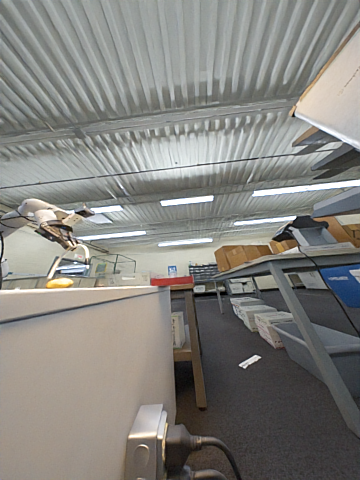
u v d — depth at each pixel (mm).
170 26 1132
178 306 3012
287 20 1147
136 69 1339
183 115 1488
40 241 3681
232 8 1063
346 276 1728
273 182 3067
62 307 111
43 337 96
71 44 1167
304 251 669
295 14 1111
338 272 1813
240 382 605
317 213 620
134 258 6183
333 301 2207
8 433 73
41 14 1042
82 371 123
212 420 447
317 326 800
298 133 2032
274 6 1083
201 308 2534
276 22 1139
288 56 1334
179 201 2861
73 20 1060
